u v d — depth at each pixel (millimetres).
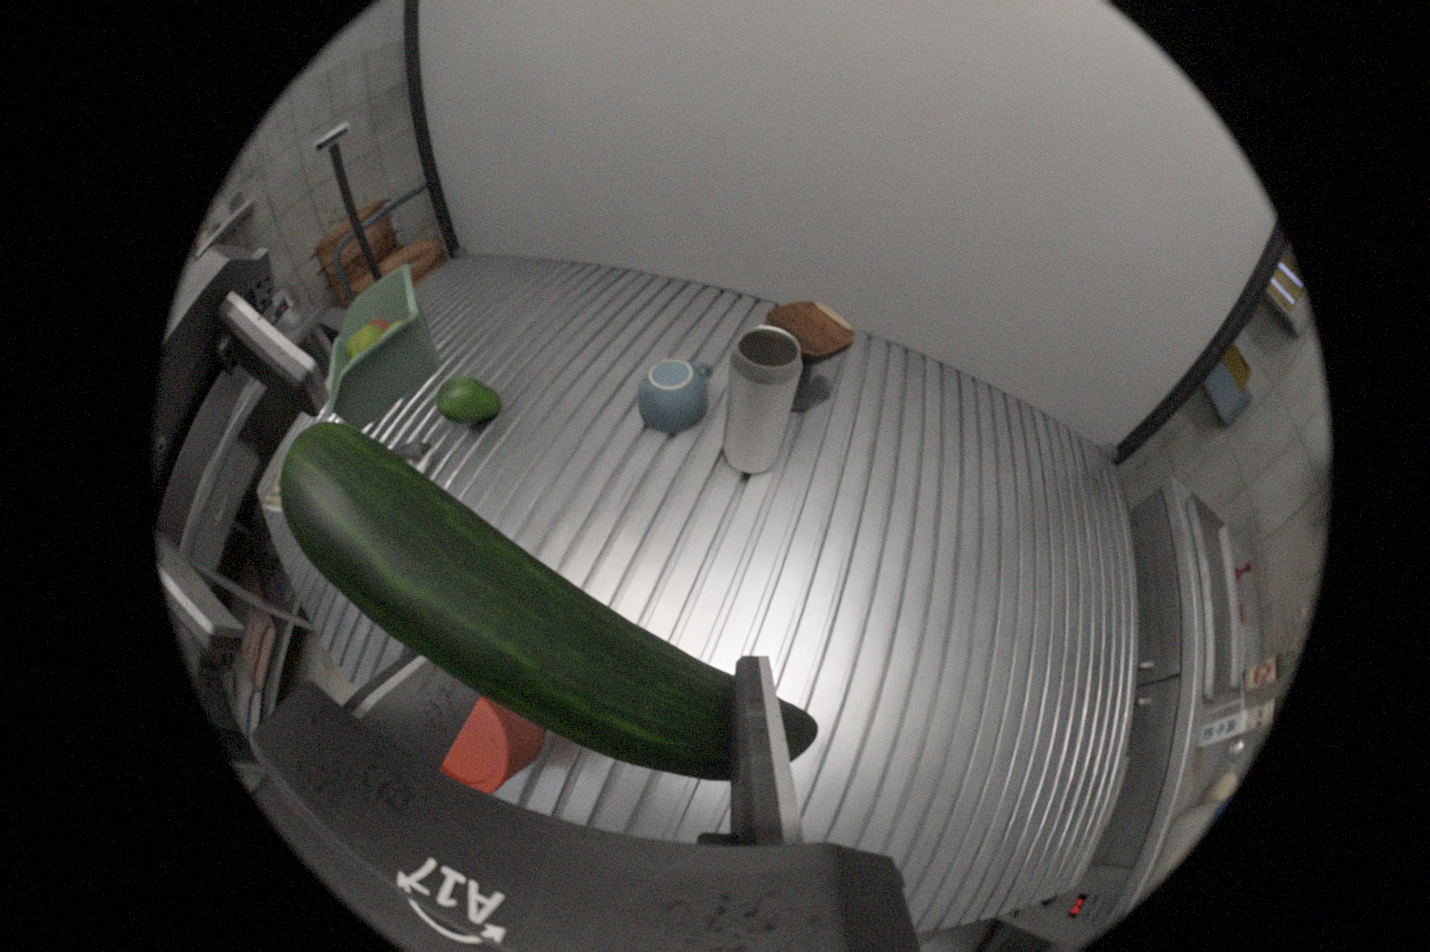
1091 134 175
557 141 451
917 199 394
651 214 555
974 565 396
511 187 550
